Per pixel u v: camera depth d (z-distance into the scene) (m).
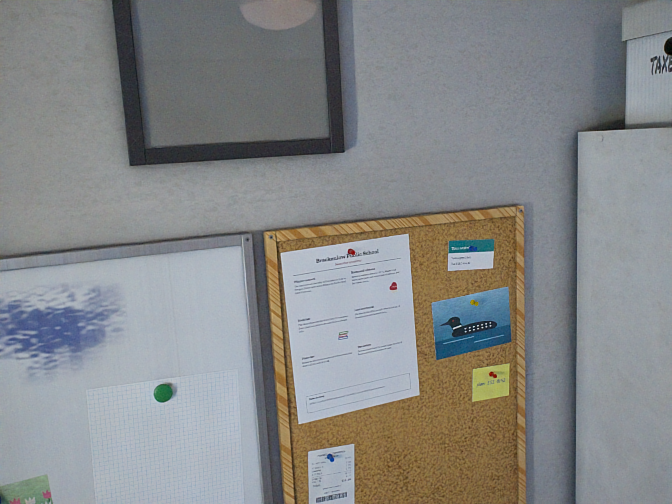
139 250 0.887
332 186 0.991
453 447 1.121
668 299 0.973
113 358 0.900
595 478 1.173
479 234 1.080
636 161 1.003
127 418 0.918
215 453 0.971
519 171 1.105
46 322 0.863
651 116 1.027
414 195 1.041
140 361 0.914
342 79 0.973
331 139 0.957
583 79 1.125
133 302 0.899
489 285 1.101
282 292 0.973
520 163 1.103
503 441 1.157
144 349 0.913
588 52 1.121
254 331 0.961
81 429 0.898
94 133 0.863
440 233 1.054
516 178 1.105
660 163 0.960
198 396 0.949
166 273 0.909
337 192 0.995
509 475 1.173
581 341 1.168
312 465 1.030
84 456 0.905
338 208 0.999
